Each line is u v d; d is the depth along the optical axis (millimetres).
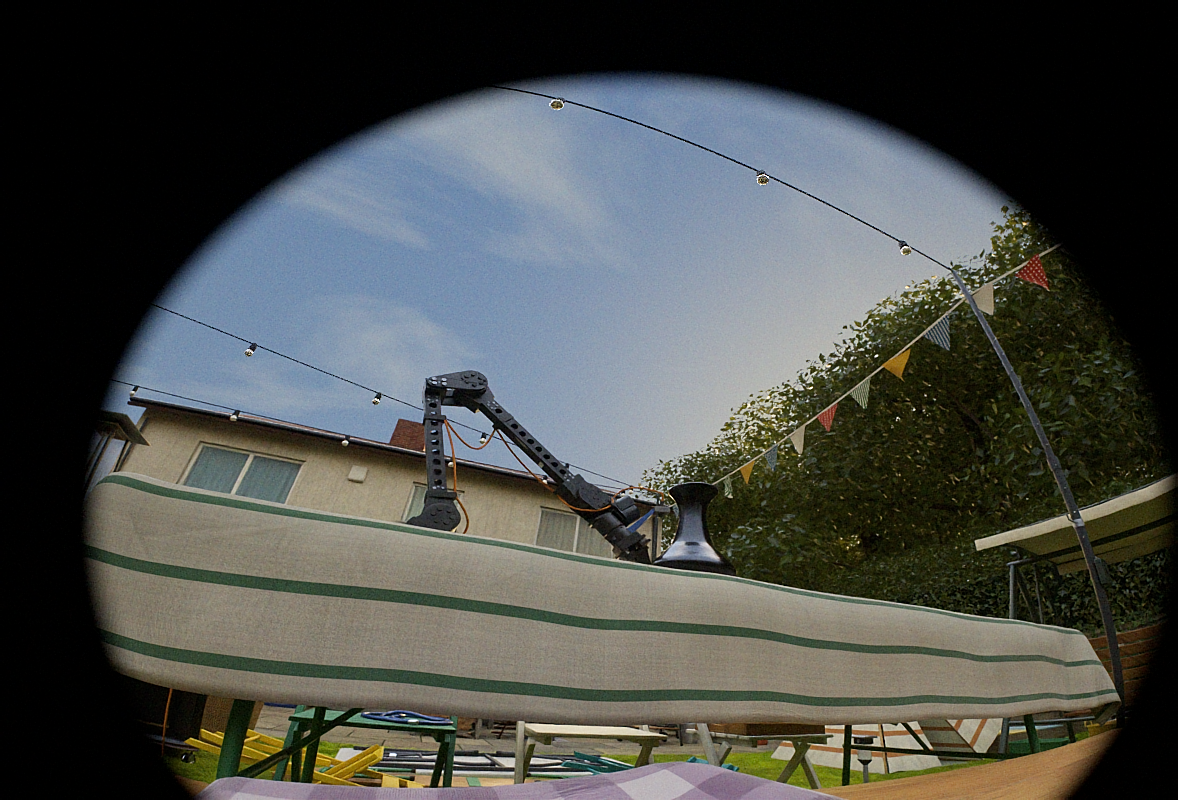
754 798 296
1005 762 607
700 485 857
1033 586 6696
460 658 447
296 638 399
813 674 604
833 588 11595
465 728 4406
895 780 519
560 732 1233
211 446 7080
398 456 7954
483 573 493
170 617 369
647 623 538
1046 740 3314
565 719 463
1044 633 906
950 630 766
